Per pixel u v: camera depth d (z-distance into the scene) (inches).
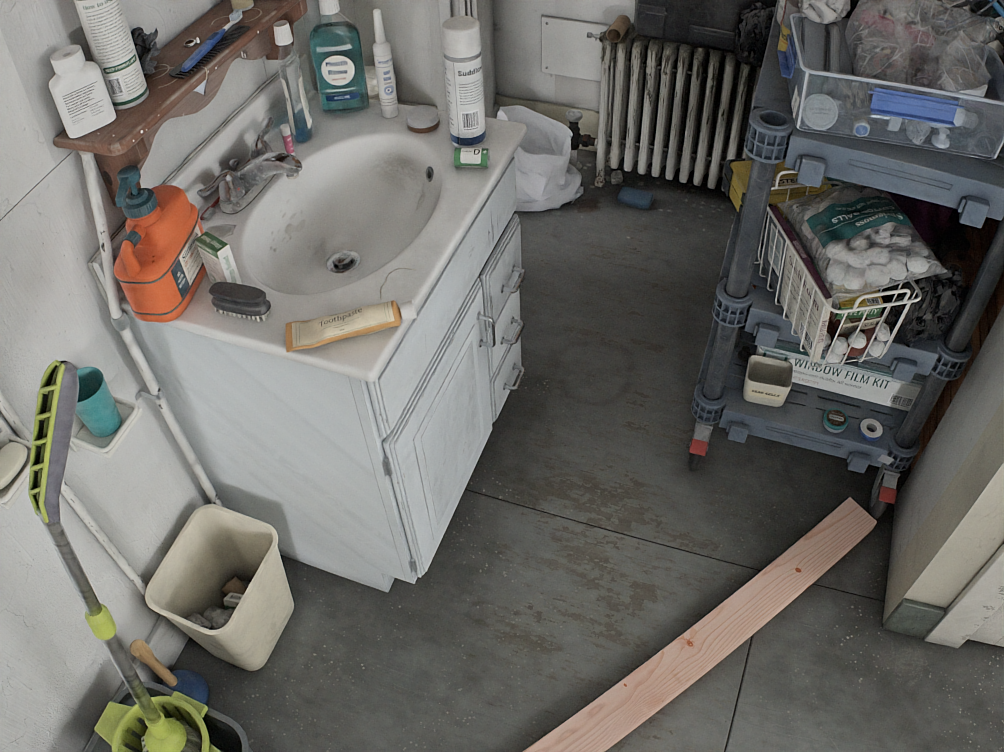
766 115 51.75
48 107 40.22
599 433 80.04
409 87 108.97
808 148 49.92
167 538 61.57
